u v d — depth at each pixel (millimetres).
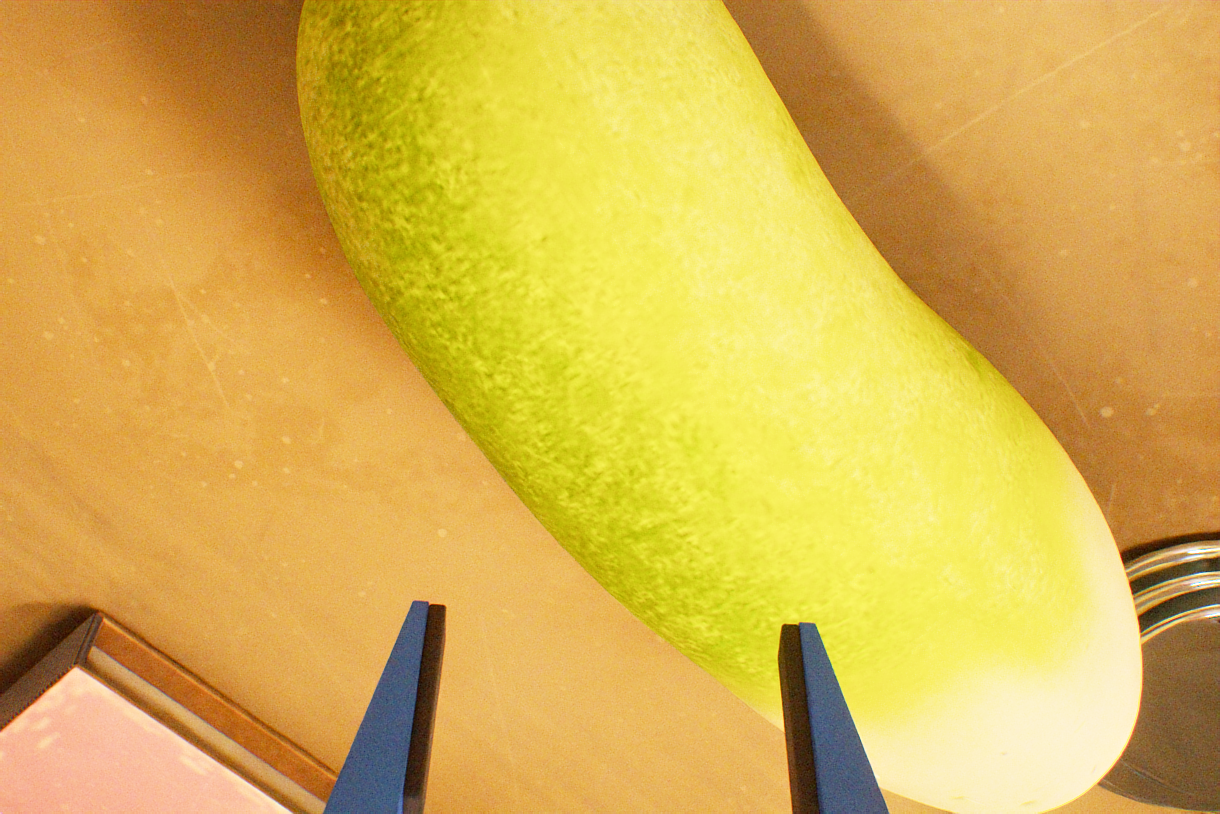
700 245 296
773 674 336
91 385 412
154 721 443
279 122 371
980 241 371
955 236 371
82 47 366
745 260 300
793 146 313
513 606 436
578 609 435
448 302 301
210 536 433
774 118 311
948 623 331
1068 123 355
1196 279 371
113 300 399
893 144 361
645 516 313
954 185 364
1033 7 343
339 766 472
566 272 294
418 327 309
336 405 409
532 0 291
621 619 435
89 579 444
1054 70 349
